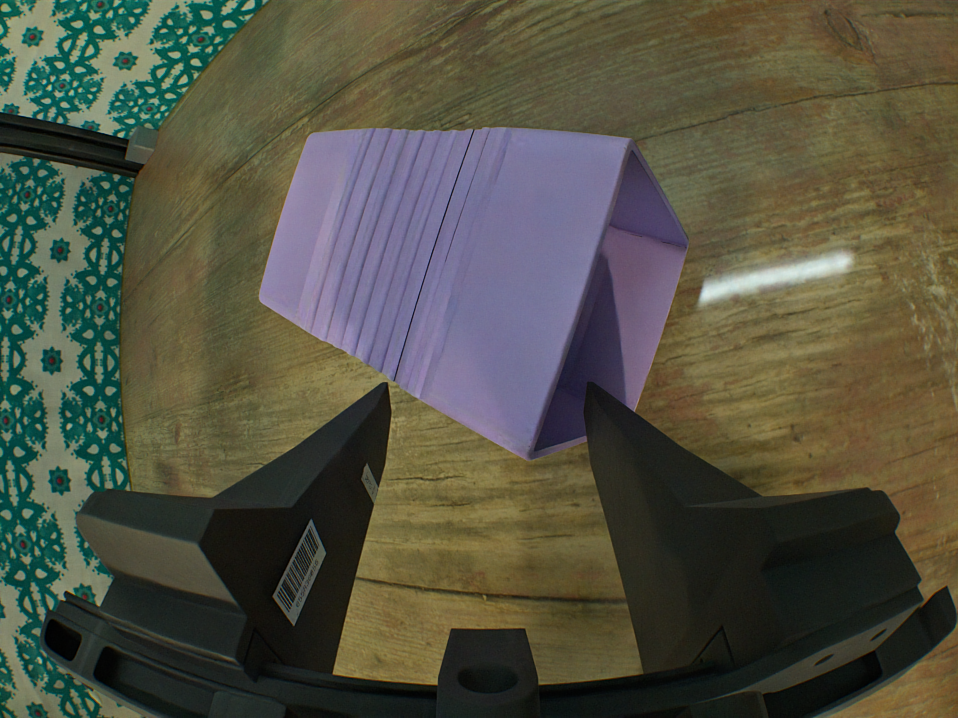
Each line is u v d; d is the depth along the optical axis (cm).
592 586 17.0
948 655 8.3
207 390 32.9
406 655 21.9
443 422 20.9
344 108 25.7
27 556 29.9
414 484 21.7
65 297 41.4
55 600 31.3
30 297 36.6
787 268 13.8
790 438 13.6
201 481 33.7
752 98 14.1
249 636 5.4
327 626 8.3
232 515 5.5
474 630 5.6
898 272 11.5
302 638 7.2
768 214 14.1
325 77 27.2
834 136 12.5
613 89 17.1
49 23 21.0
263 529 6.3
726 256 15.0
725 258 15.0
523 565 18.6
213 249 33.4
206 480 33.2
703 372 15.4
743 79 14.2
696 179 15.5
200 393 33.6
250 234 30.2
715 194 15.1
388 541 22.5
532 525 18.5
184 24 32.8
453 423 20.6
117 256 49.0
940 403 10.4
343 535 9.3
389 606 22.4
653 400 16.3
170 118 45.9
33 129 32.9
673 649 7.2
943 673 8.1
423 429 21.5
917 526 10.5
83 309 43.8
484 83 20.4
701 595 6.4
